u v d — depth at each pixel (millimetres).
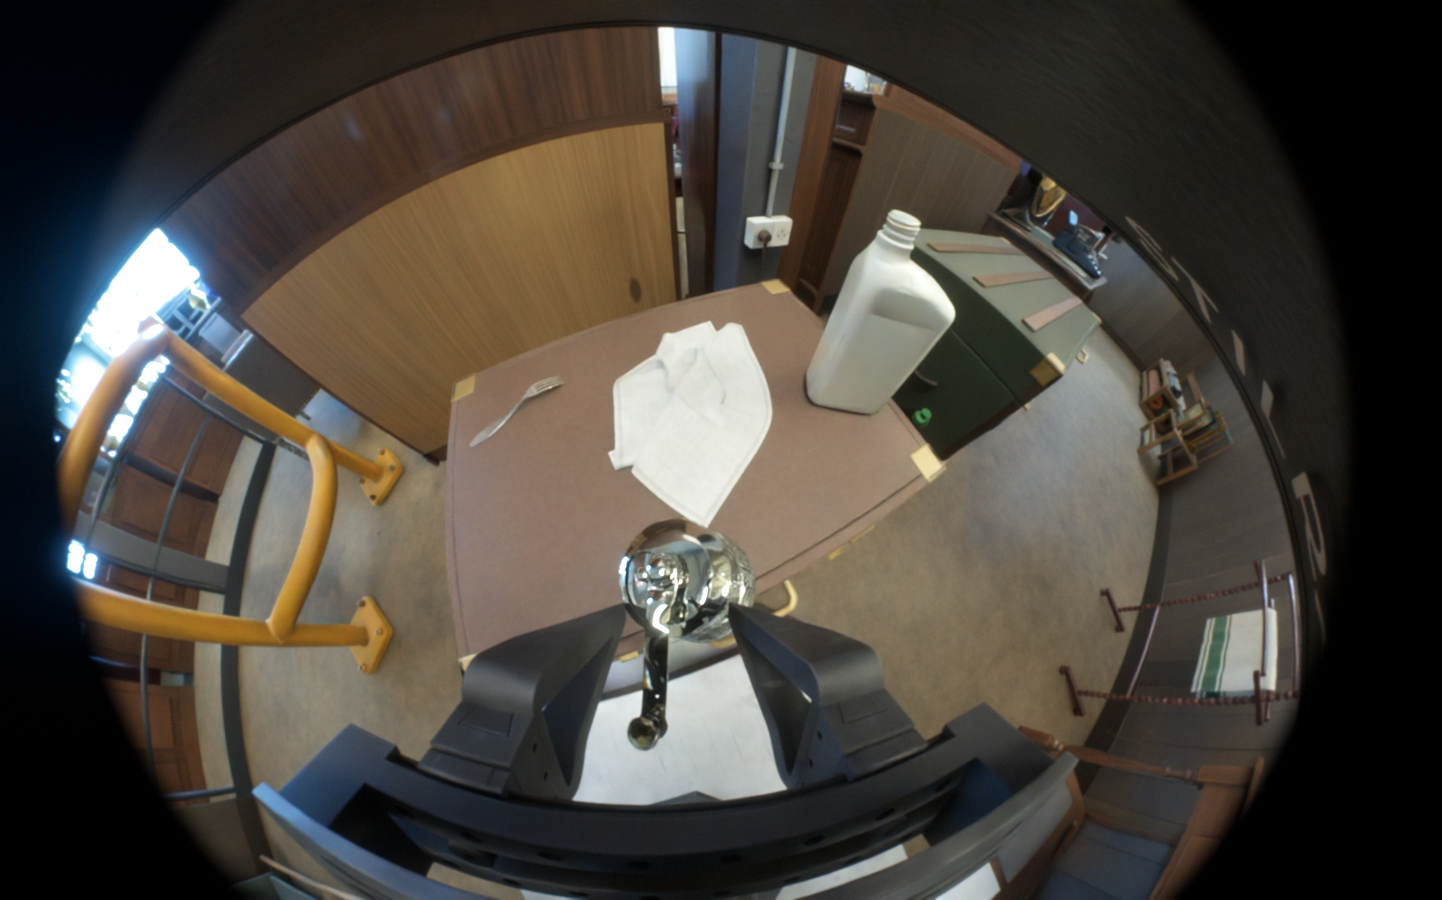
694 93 484
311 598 582
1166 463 908
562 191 481
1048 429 1099
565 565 245
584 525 265
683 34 374
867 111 530
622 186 529
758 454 308
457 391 347
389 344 513
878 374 269
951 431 553
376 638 563
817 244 1021
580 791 181
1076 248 608
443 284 498
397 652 580
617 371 364
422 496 873
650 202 589
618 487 286
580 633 74
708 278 950
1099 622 578
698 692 246
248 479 781
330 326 378
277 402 624
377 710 458
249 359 448
